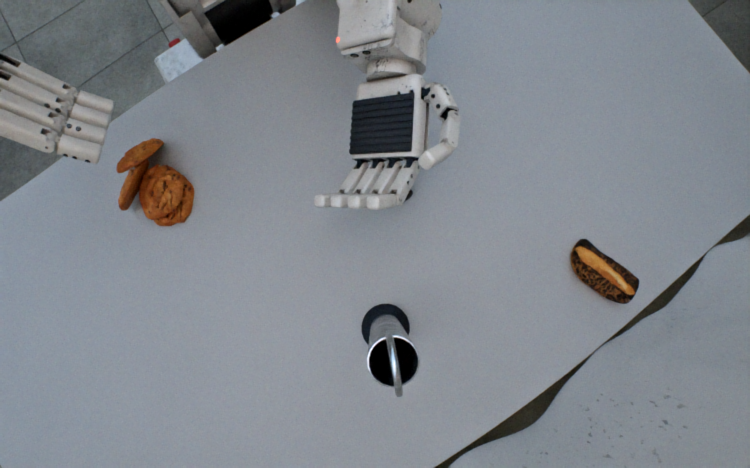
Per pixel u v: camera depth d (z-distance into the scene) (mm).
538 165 595
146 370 548
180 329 558
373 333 376
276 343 555
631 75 621
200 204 587
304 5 641
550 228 579
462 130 604
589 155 597
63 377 545
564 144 600
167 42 1454
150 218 554
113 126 609
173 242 578
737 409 292
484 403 541
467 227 580
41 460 525
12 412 536
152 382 545
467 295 565
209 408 540
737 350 356
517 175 592
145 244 578
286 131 604
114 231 581
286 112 609
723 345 376
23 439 530
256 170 595
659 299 680
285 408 541
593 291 564
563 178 592
